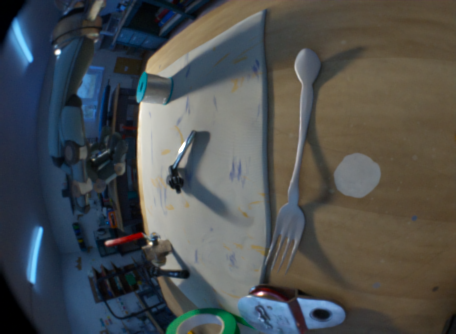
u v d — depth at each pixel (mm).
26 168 835
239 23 171
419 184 90
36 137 1241
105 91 994
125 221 1206
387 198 104
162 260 284
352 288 116
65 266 1403
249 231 177
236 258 193
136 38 1887
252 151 168
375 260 107
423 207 87
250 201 173
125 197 1218
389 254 100
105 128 161
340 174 124
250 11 162
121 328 1033
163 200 302
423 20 67
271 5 146
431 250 79
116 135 171
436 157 81
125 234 3187
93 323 789
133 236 244
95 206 2529
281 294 150
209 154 207
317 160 134
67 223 1905
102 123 1007
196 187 227
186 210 250
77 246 2029
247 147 171
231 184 188
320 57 125
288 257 153
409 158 94
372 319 99
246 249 181
